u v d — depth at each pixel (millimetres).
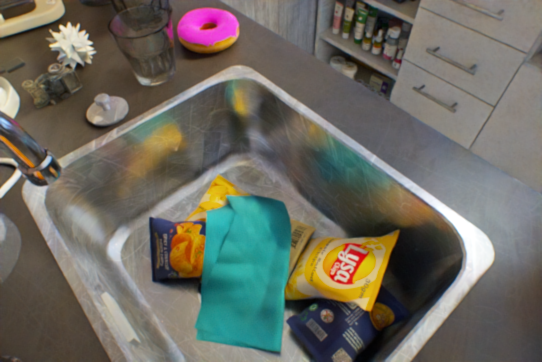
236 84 573
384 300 487
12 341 341
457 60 1131
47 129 513
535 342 323
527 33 941
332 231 588
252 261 526
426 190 427
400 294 519
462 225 395
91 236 544
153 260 549
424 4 1114
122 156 525
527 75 997
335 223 587
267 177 661
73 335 342
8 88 539
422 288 469
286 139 579
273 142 617
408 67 1287
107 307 383
